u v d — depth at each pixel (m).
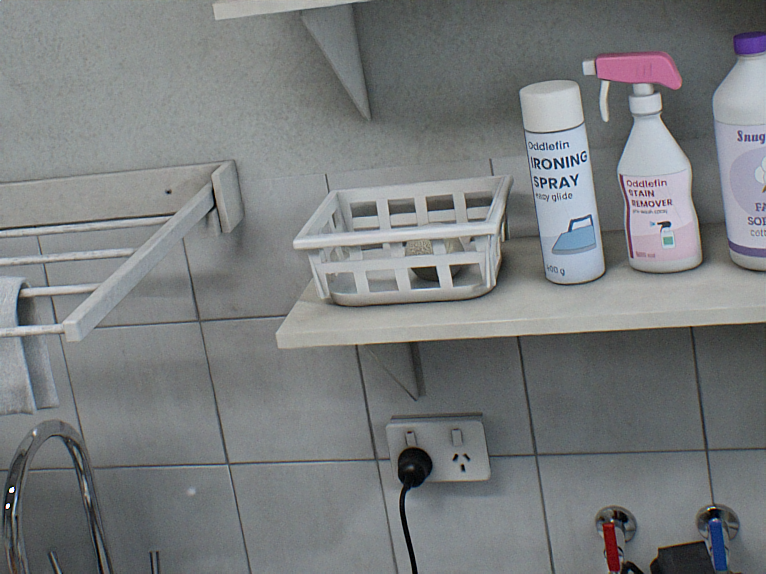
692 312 1.271
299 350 1.660
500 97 1.518
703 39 1.445
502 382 1.600
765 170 1.297
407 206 1.578
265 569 1.748
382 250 1.540
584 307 1.319
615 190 1.509
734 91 1.305
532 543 1.639
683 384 1.542
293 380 1.672
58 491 1.804
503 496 1.635
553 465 1.608
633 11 1.457
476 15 1.503
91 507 1.698
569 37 1.482
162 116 1.633
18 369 1.353
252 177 1.621
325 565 1.723
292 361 1.666
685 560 1.281
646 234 1.362
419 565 1.687
